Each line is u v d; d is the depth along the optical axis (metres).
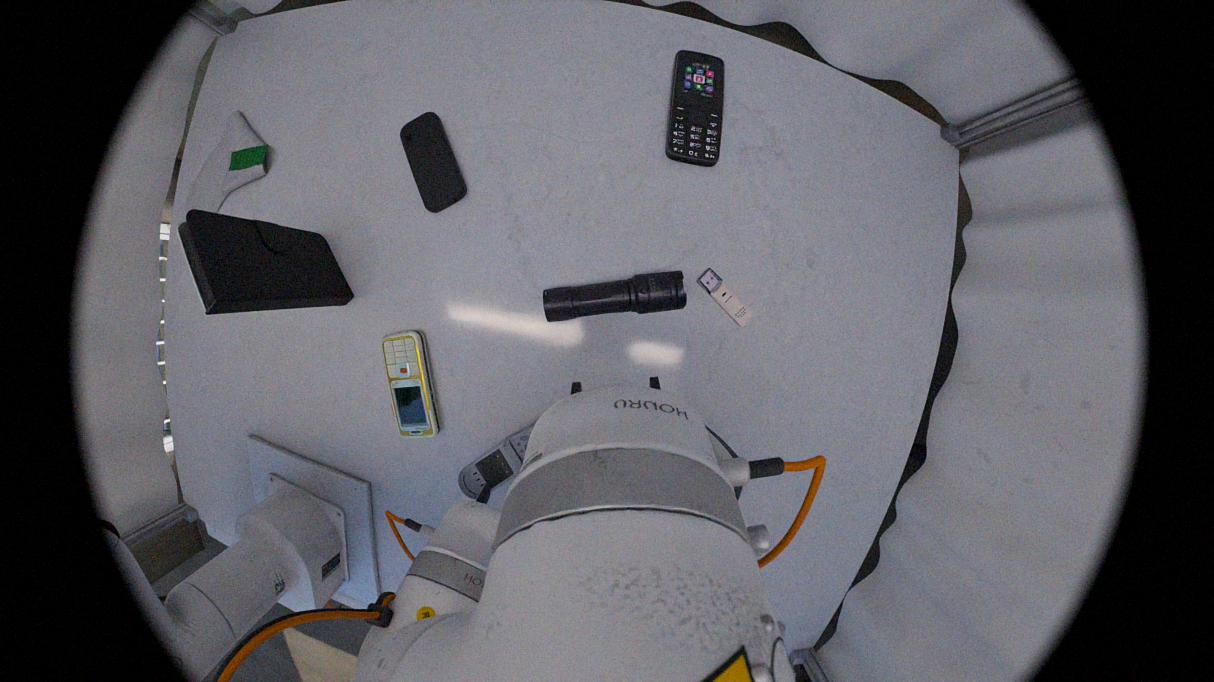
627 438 0.116
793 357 0.346
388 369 0.319
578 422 0.127
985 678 0.179
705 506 0.081
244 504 0.355
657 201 0.324
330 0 0.319
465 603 0.178
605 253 0.329
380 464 0.350
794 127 0.316
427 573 0.187
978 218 0.318
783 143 0.318
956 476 0.314
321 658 1.378
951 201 0.327
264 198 0.306
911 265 0.337
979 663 0.192
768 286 0.336
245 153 0.288
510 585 0.066
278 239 0.241
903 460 0.368
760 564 0.131
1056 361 0.213
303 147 0.301
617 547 0.067
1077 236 0.187
